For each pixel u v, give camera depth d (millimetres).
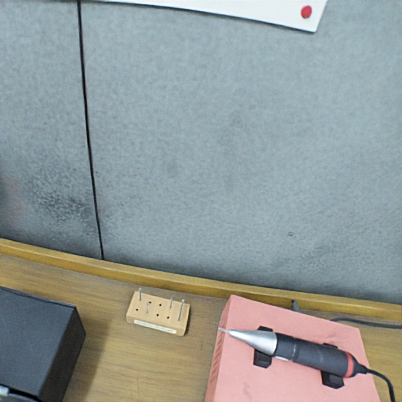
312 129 246
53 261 399
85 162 314
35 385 203
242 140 266
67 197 356
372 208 291
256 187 300
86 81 250
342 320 365
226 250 375
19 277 387
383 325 353
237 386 241
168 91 246
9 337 231
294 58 208
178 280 381
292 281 401
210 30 206
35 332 239
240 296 358
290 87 225
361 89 213
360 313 374
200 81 235
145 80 242
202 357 321
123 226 375
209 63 224
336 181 277
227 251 376
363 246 332
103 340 327
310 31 193
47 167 327
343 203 294
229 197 315
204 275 421
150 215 353
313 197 296
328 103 227
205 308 379
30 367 213
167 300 360
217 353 292
